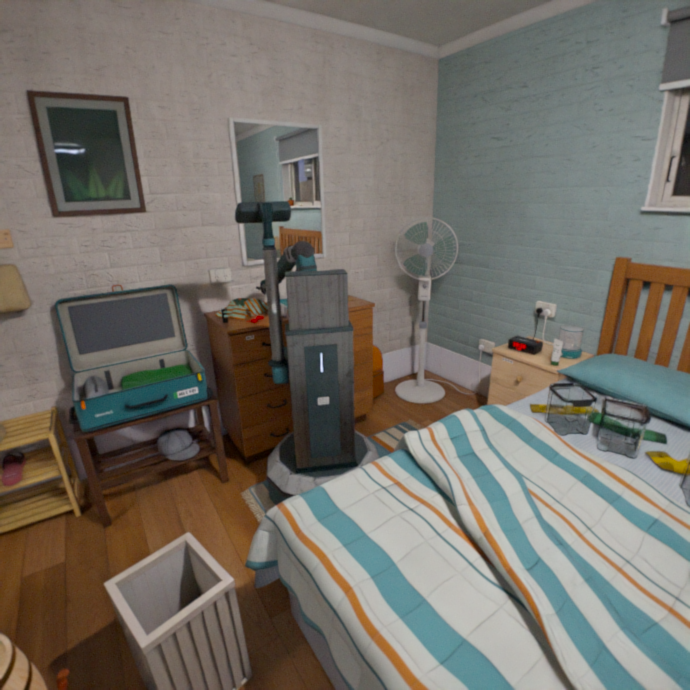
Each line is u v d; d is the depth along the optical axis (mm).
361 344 2398
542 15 2015
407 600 842
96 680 1174
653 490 1078
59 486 1969
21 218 1677
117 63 1710
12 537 1720
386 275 2926
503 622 787
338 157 2450
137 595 1093
